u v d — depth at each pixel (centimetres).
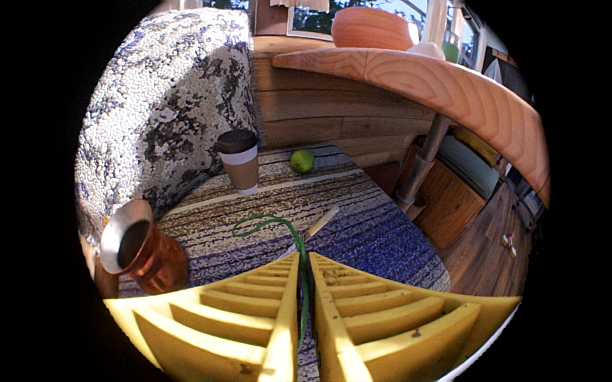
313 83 42.4
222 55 20.1
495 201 112.8
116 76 6.2
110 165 9.7
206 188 28.6
